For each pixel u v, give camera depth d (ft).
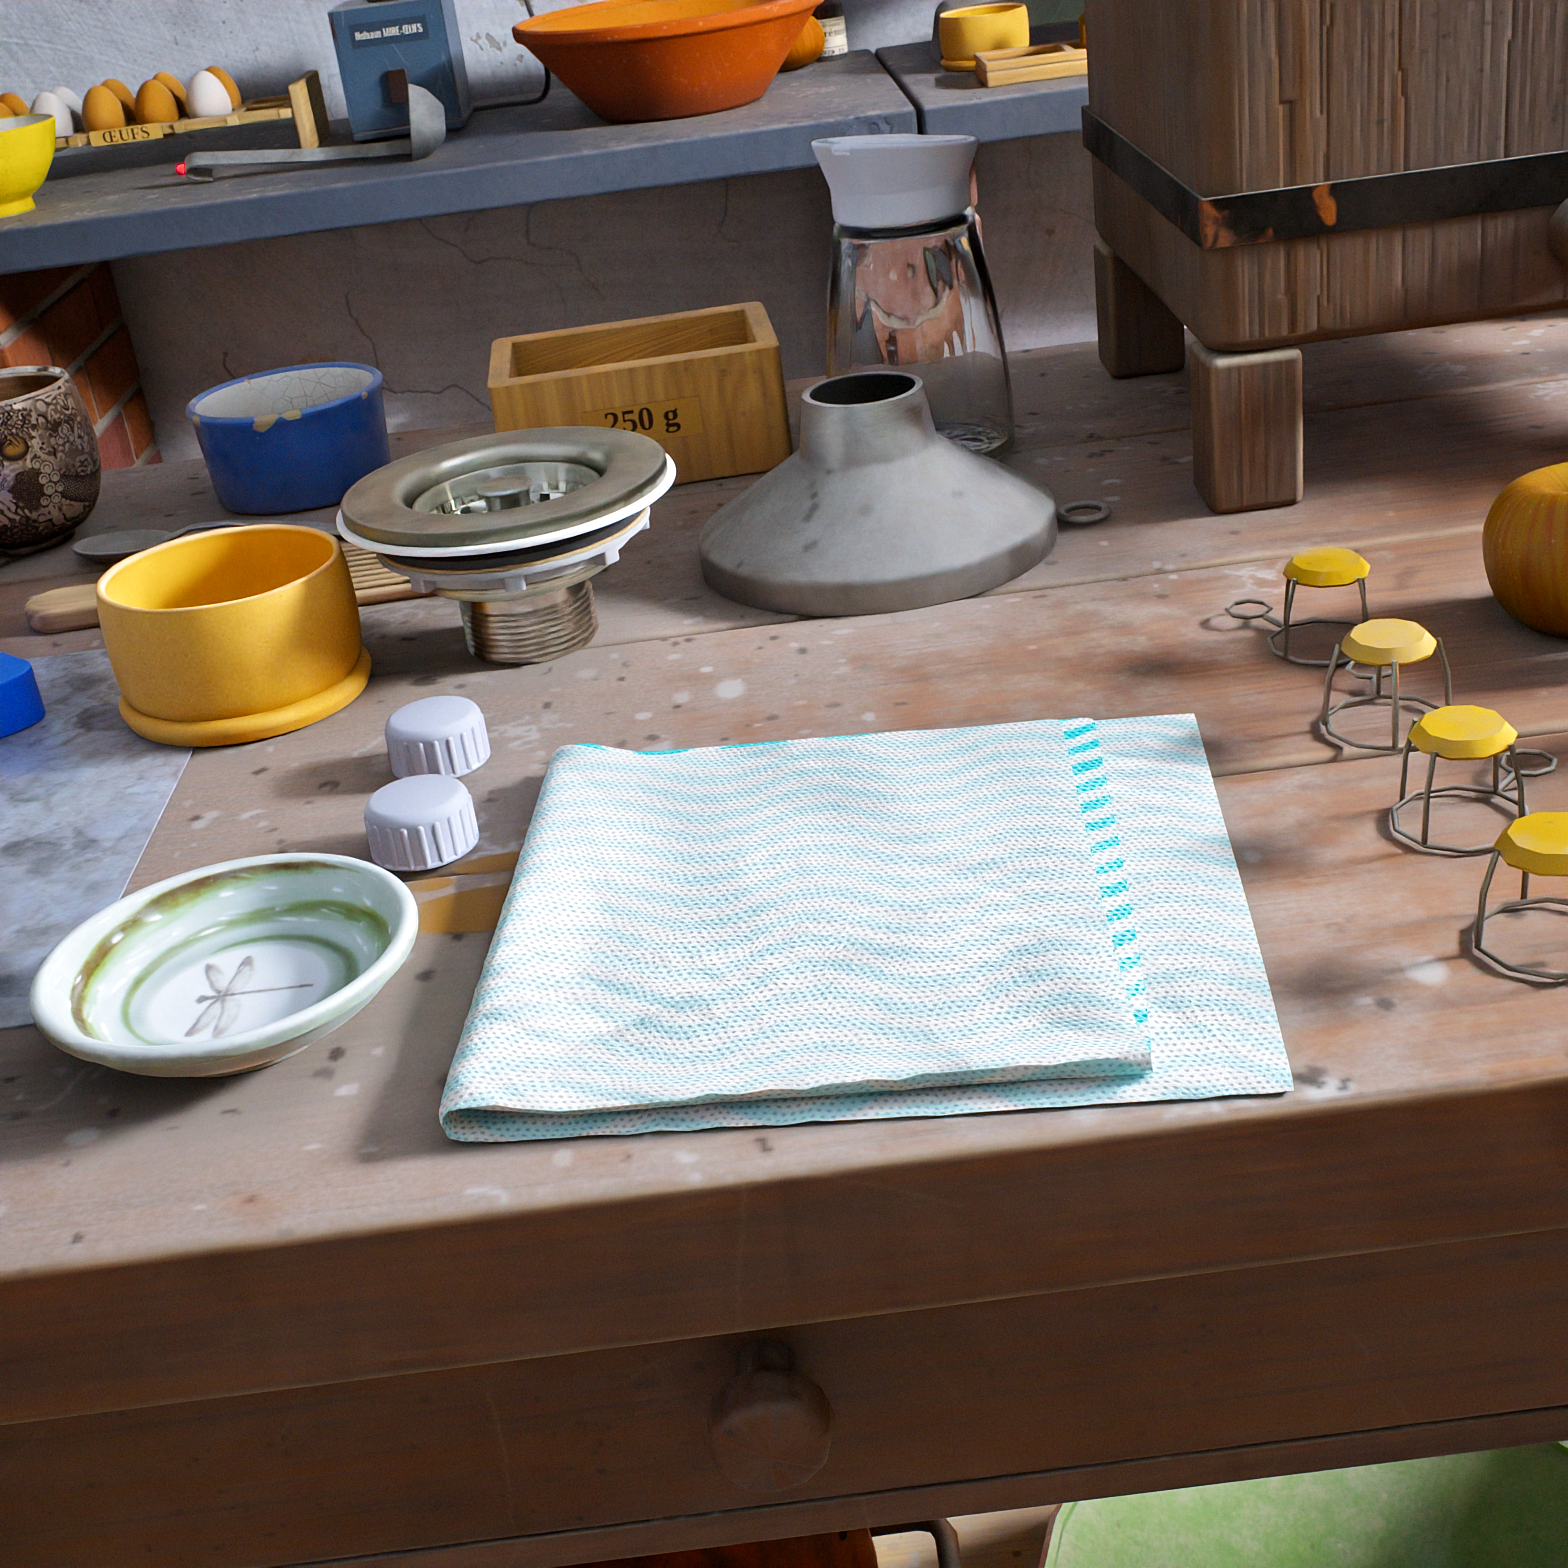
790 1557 3.414
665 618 2.438
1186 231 2.438
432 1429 1.767
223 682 2.210
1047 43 6.283
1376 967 1.589
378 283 7.581
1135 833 1.811
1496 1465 3.406
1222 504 2.510
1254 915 1.679
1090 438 2.866
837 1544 3.269
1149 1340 1.760
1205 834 1.794
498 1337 1.504
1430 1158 1.472
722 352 2.815
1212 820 1.815
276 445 2.934
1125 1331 1.754
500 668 2.360
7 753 2.303
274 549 2.423
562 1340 1.508
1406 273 2.395
